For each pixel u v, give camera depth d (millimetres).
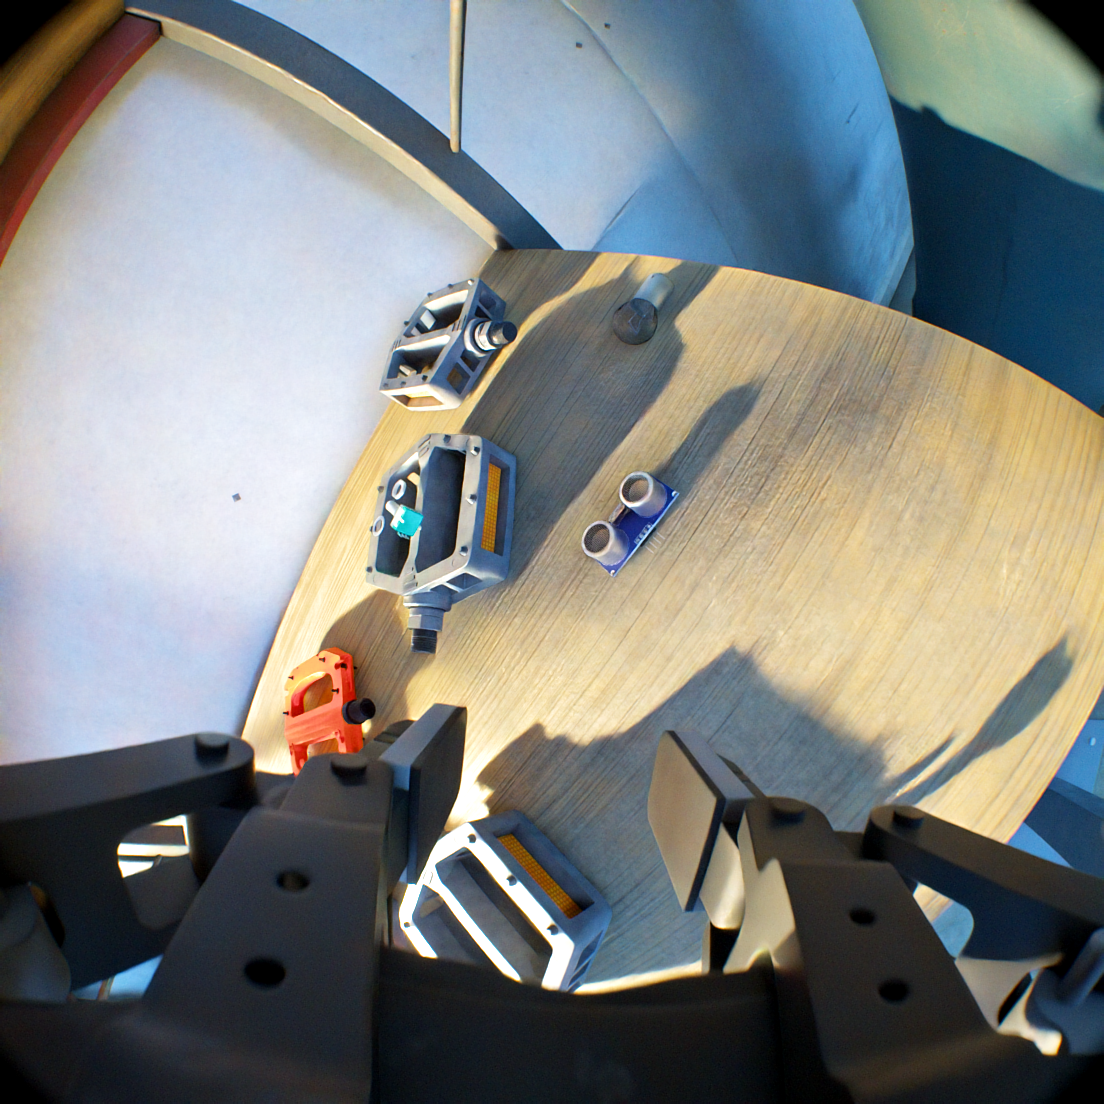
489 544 231
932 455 127
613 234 431
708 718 160
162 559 323
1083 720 72
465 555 210
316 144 220
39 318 150
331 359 342
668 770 85
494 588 240
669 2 232
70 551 252
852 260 779
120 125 103
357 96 175
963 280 365
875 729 123
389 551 265
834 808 124
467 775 222
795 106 426
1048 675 86
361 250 302
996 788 89
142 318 217
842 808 122
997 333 365
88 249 153
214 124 158
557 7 209
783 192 535
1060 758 75
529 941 160
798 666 145
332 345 336
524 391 264
